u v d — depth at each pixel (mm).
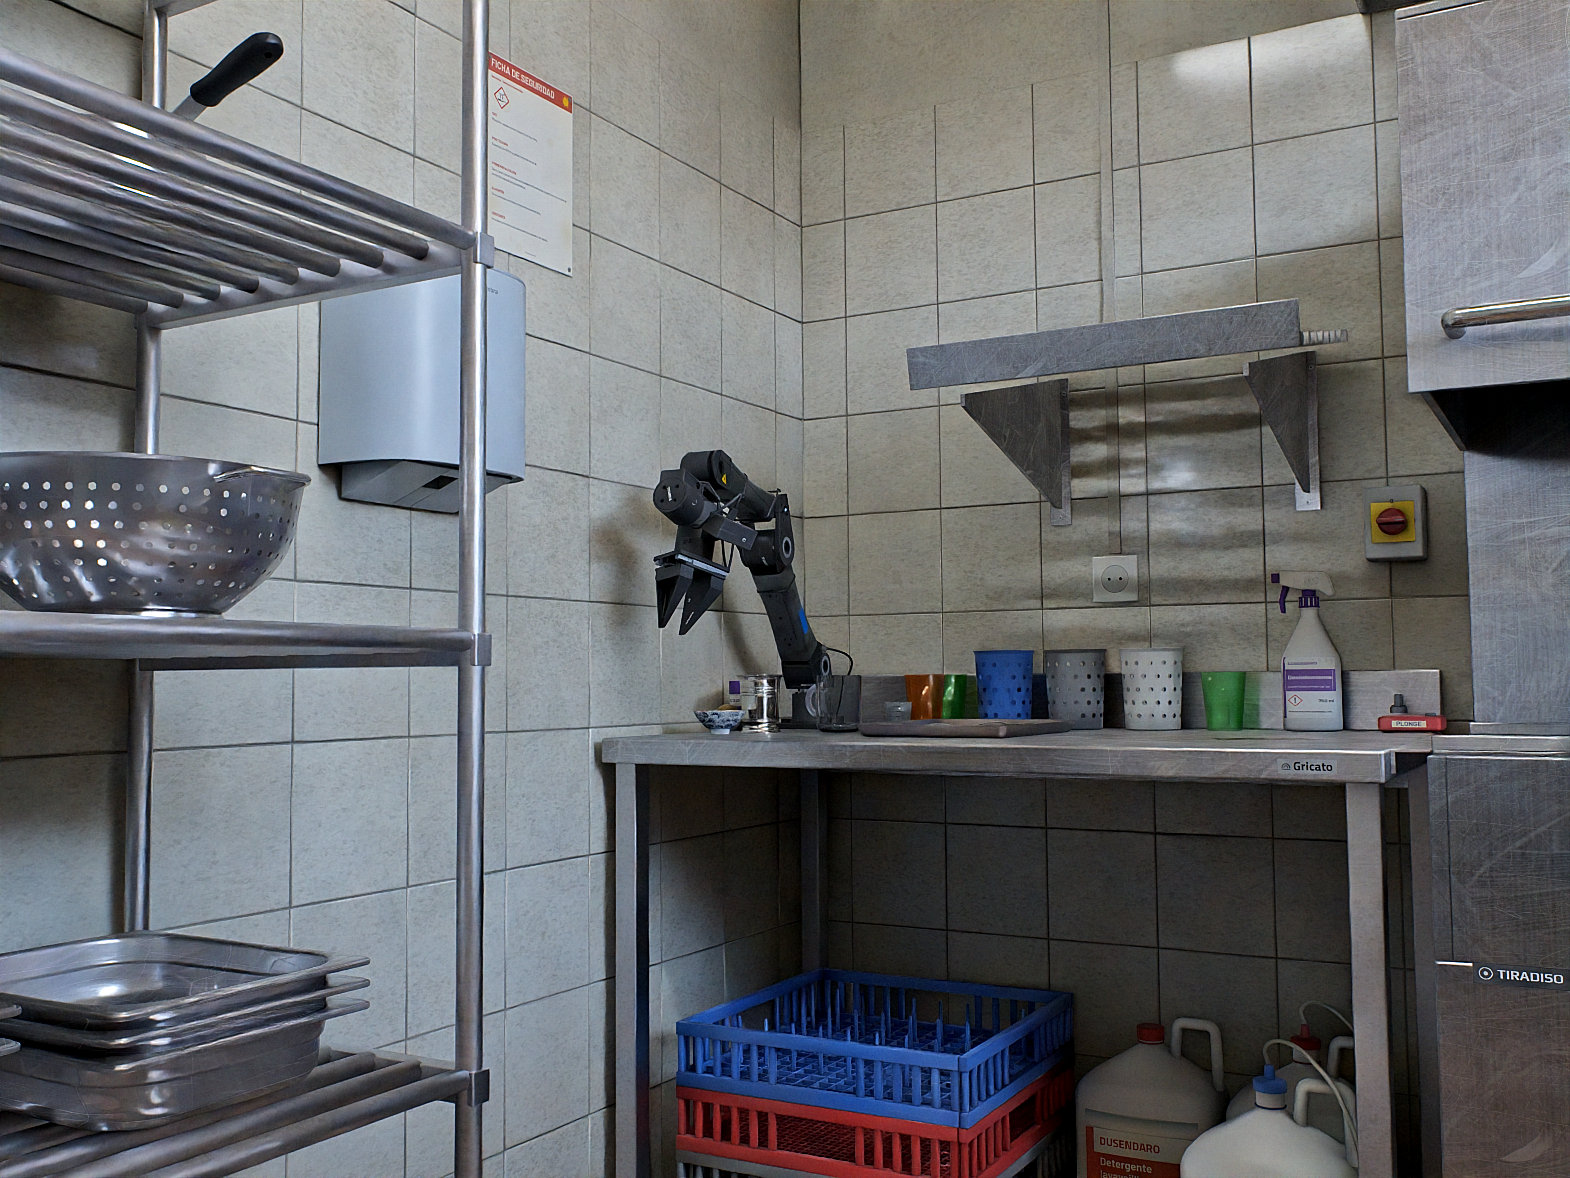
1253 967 2517
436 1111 2017
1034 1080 2351
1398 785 2354
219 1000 1189
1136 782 2635
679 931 2551
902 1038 2574
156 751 1656
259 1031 1210
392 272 1433
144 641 1056
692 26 2710
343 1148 1869
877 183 2961
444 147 2107
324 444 1868
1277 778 1824
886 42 2972
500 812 2156
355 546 1927
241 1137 1182
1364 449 2473
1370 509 2402
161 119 1083
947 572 2839
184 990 1417
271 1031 1217
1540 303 1598
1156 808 2614
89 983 1408
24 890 1510
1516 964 1656
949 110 2891
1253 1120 2018
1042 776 2650
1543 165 1668
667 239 2604
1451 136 1718
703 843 2629
